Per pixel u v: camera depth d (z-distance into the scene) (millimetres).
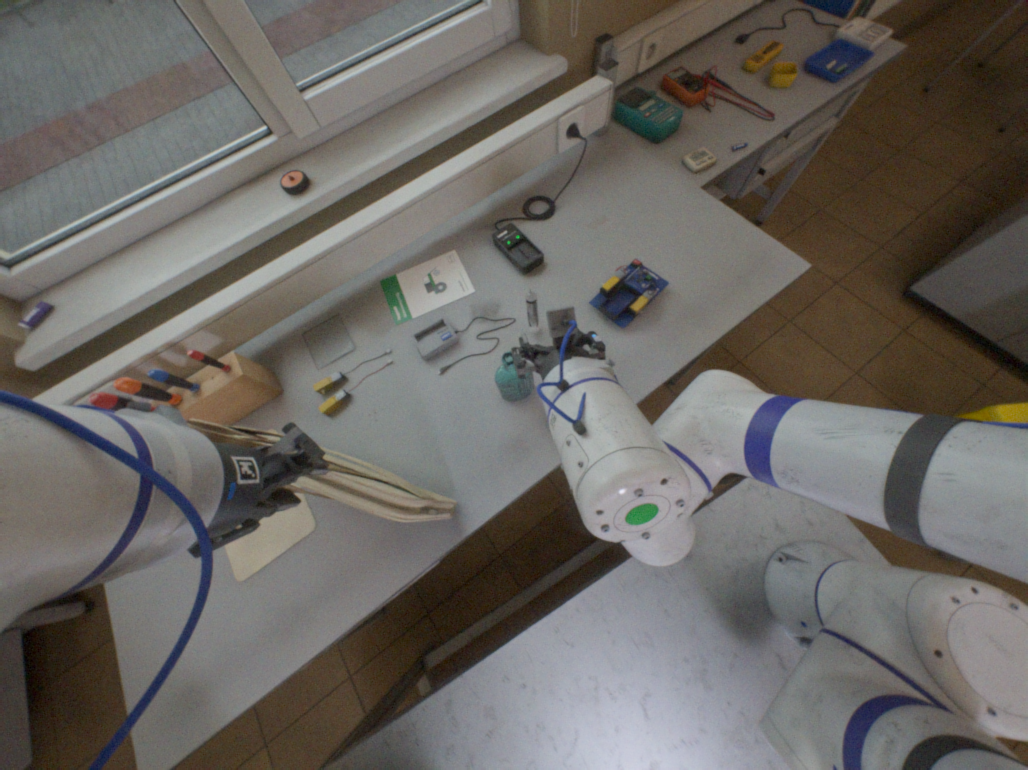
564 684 635
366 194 896
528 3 865
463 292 821
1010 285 1225
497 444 680
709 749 585
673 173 906
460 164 778
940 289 1387
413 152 839
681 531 387
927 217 1675
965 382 1374
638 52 1004
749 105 1035
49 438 149
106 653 1284
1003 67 2008
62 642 1311
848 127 1940
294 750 1130
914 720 339
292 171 799
